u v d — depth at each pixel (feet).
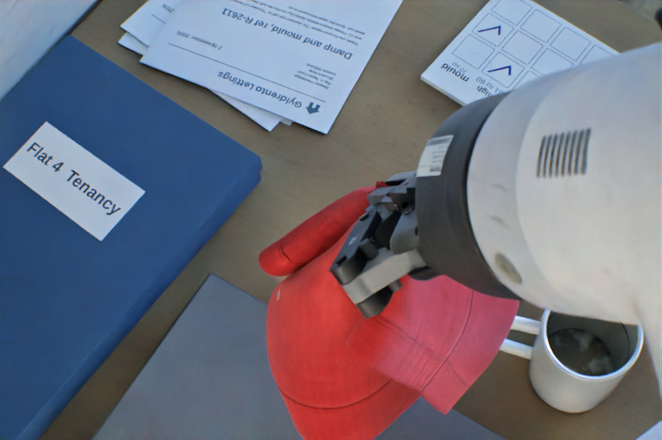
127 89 3.164
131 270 2.881
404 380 1.857
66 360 2.766
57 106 3.150
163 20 3.458
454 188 1.099
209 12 3.456
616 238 0.789
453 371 2.064
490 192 0.997
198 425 2.743
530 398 2.811
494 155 0.997
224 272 3.031
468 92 3.250
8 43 3.262
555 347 2.851
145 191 2.995
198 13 3.456
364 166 3.171
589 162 0.815
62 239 2.936
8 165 3.060
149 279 2.866
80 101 3.154
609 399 2.796
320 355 2.018
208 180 3.002
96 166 3.041
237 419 2.746
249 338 2.851
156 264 2.886
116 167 3.037
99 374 2.902
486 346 2.151
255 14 3.441
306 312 1.957
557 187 0.866
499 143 0.994
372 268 1.310
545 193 0.887
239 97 3.290
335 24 3.406
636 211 0.751
